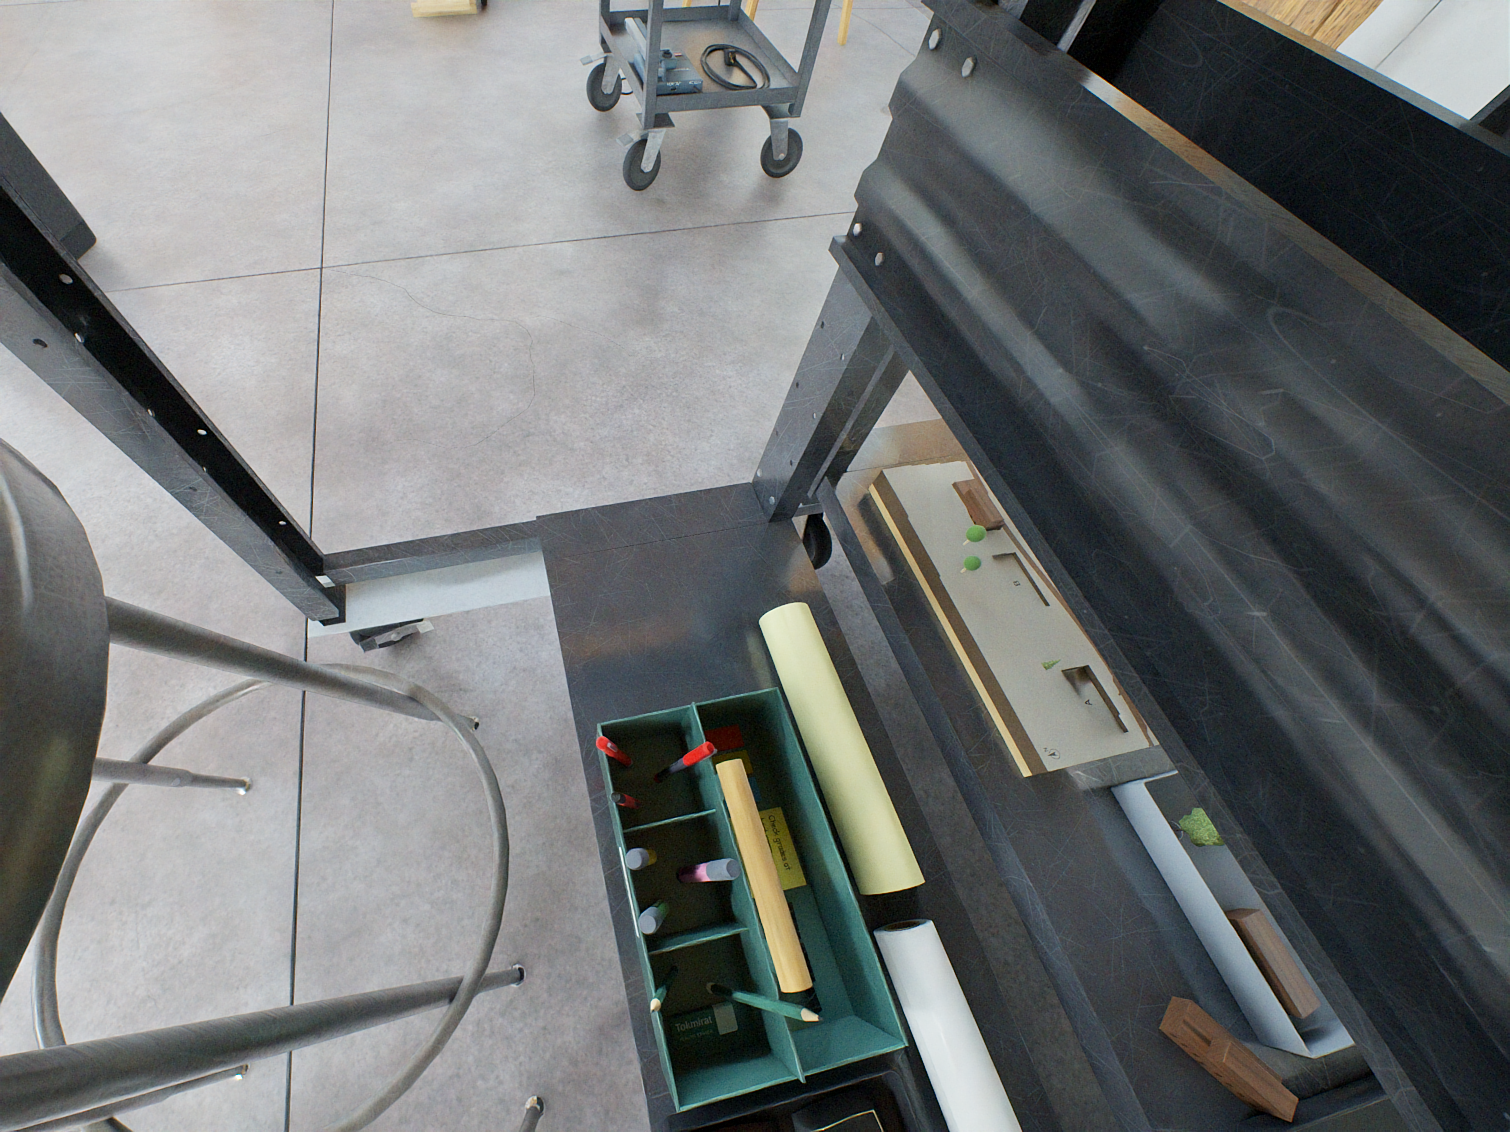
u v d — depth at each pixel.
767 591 0.701
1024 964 0.728
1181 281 0.251
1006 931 0.746
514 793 0.822
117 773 0.536
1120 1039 0.492
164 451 0.447
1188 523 0.266
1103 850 0.565
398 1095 0.470
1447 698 0.192
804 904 0.536
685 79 1.432
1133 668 0.293
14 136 1.223
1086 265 0.283
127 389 0.455
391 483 1.089
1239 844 0.258
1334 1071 0.482
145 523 1.038
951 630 0.668
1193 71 0.342
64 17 2.150
